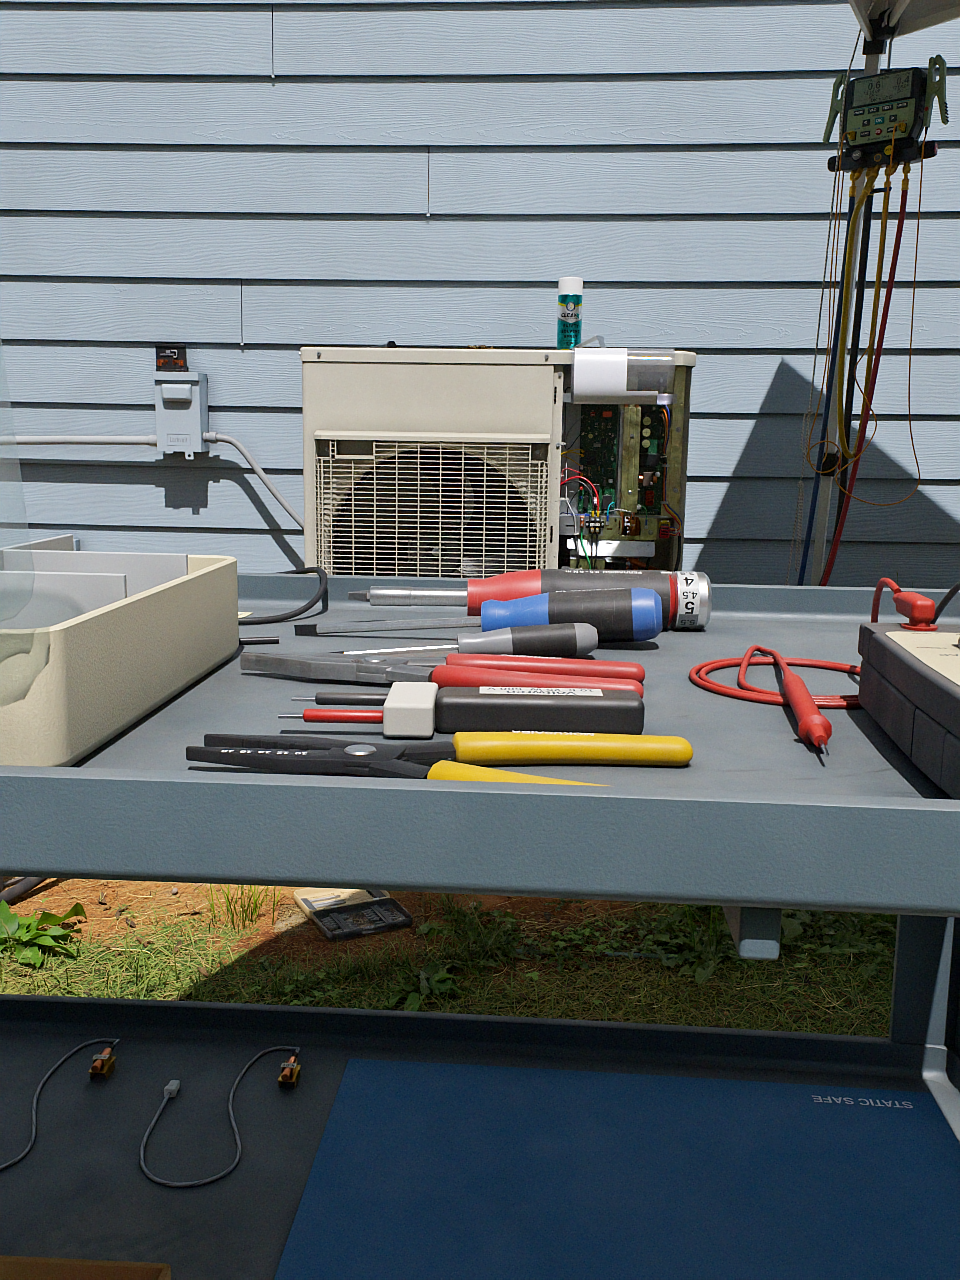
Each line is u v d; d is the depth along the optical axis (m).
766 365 3.246
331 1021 0.842
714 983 2.049
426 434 2.729
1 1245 0.637
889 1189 0.690
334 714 0.457
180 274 3.311
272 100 3.218
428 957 2.093
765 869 0.322
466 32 3.151
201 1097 0.773
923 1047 0.812
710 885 0.324
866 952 2.153
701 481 3.316
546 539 2.769
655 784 0.404
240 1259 0.626
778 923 0.334
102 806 0.333
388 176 3.229
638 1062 0.822
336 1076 0.799
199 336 3.338
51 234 3.325
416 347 3.309
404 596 0.715
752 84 3.125
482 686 0.527
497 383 2.736
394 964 2.097
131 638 0.459
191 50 3.208
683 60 3.120
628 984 2.067
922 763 0.406
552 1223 0.653
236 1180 0.690
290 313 3.312
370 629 0.673
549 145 3.187
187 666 0.529
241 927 2.260
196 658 0.542
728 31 3.104
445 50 3.160
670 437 2.827
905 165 2.622
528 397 2.737
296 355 3.336
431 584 0.780
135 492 3.437
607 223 3.212
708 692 0.548
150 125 3.249
